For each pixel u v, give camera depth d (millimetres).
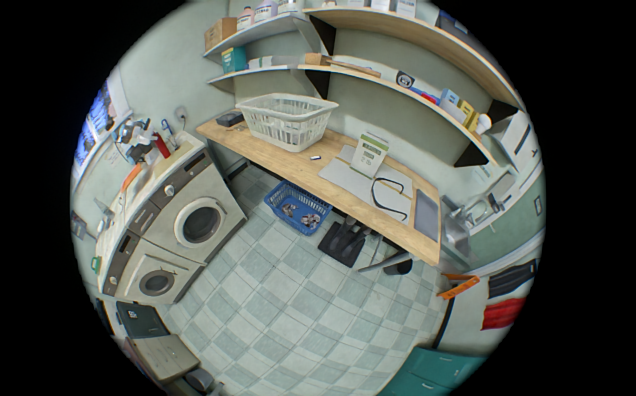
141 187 376
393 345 662
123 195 319
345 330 832
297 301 987
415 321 785
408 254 533
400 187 569
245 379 393
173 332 480
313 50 403
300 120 468
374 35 222
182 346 389
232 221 1145
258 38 400
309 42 343
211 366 386
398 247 1247
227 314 825
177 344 359
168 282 577
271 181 1713
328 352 696
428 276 1078
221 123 829
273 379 457
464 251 454
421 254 393
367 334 789
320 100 610
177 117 645
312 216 1378
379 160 480
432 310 814
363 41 280
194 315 719
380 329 804
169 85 376
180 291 757
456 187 502
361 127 698
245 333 748
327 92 631
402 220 456
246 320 829
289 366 585
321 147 686
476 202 386
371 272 1154
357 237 1109
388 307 935
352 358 637
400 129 558
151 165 479
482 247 502
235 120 822
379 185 561
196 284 920
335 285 1084
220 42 295
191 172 574
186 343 466
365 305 968
